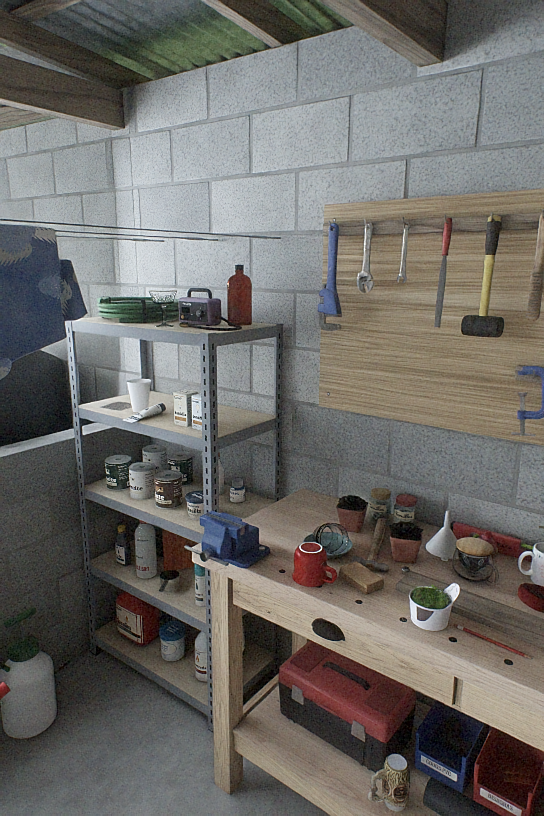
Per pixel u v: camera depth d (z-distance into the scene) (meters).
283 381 2.162
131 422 2.089
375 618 1.394
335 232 1.812
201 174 2.212
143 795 1.926
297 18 1.999
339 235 1.848
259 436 2.287
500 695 1.216
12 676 2.101
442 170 1.667
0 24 1.982
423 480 1.889
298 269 2.027
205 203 2.228
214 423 1.887
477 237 1.614
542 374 1.522
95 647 2.578
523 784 1.691
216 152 2.148
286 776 1.770
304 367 2.091
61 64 2.178
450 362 1.728
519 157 1.543
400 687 1.809
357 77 1.770
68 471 2.413
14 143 2.902
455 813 1.477
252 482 2.360
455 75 1.601
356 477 2.045
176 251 2.372
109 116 2.346
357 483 2.047
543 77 1.478
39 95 2.107
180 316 2.109
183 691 2.241
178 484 2.197
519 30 1.491
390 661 1.438
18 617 2.105
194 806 1.887
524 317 1.580
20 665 2.116
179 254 2.363
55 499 2.384
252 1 1.757
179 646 2.399
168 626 2.441
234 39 2.189
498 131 1.561
